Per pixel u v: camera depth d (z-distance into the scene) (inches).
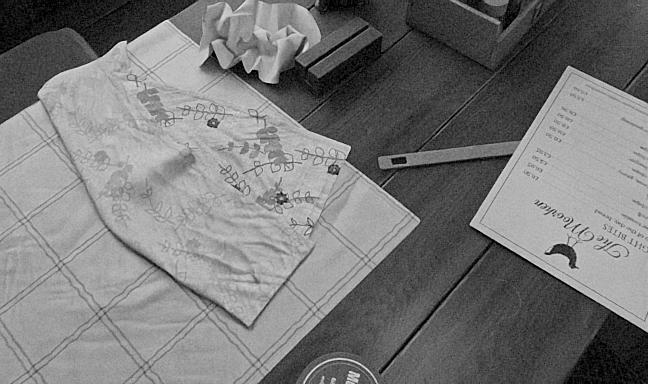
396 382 28.36
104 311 30.37
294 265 31.67
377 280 31.30
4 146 36.29
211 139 36.47
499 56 39.31
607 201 33.82
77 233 32.90
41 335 29.68
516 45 41.05
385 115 37.59
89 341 29.50
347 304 30.56
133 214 33.14
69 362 28.92
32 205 33.93
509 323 29.96
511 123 37.19
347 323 30.00
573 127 36.68
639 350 58.01
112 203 33.35
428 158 35.52
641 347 58.18
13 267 31.76
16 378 28.42
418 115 37.58
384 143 36.35
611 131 36.56
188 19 42.66
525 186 34.28
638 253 32.07
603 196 34.00
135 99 37.90
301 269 31.64
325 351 29.20
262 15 41.69
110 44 57.03
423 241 32.58
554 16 42.69
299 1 43.70
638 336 58.79
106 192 33.72
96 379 28.46
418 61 40.23
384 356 29.06
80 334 29.70
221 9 41.00
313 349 29.26
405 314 30.25
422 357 29.02
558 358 28.97
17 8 56.46
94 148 35.63
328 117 37.52
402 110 37.82
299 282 31.22
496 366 28.76
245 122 37.21
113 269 31.68
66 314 30.29
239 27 40.19
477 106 37.98
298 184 34.60
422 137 36.60
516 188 34.19
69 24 58.62
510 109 37.83
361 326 29.91
